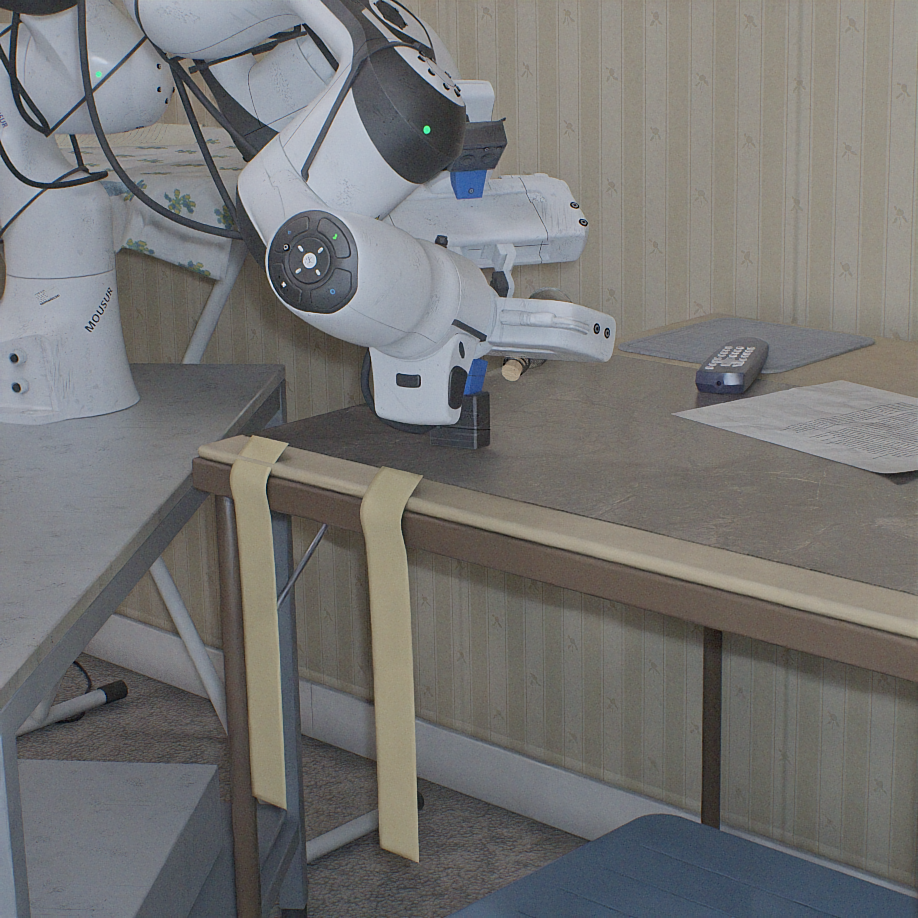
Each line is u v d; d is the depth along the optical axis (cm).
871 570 144.2
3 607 154.2
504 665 274.1
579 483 167.0
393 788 173.1
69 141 265.5
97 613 161.4
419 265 145.0
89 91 161.4
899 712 232.2
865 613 136.7
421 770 287.9
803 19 222.3
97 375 211.1
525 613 269.4
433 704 285.2
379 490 166.8
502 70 253.0
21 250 207.9
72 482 187.0
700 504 160.6
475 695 279.1
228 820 241.3
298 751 242.7
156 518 178.1
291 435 183.8
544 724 271.2
